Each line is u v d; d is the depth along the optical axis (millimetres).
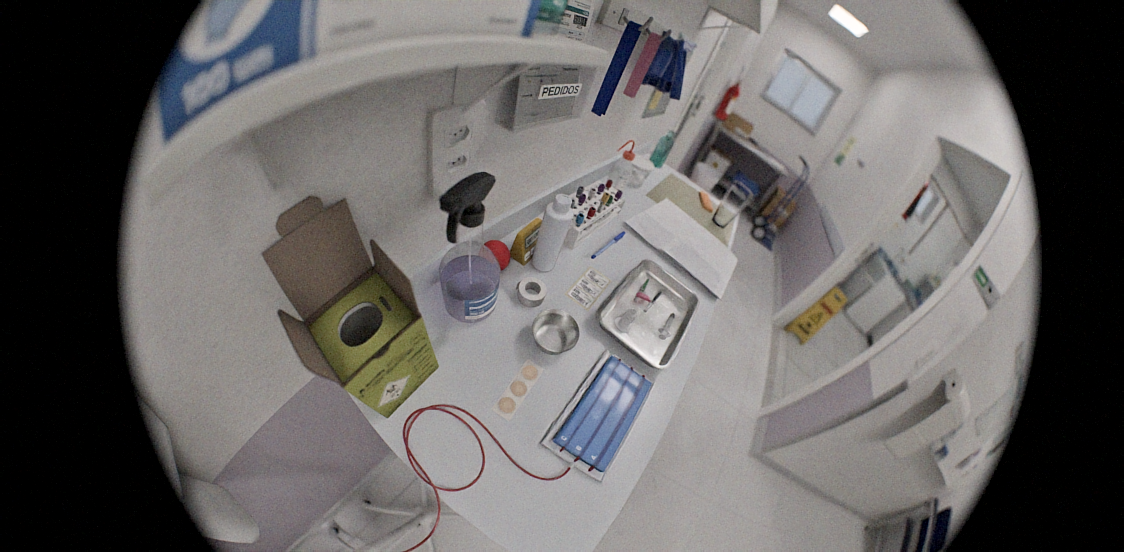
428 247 428
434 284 479
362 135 215
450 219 296
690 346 564
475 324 458
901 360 606
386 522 615
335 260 238
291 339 157
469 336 440
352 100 180
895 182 1054
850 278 2925
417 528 654
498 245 504
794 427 1061
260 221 149
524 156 500
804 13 1659
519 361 441
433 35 108
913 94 808
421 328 286
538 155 537
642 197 899
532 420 385
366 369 221
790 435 1046
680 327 584
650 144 1121
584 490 332
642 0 404
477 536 718
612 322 546
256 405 189
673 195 983
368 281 285
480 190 309
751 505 1017
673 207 921
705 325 617
